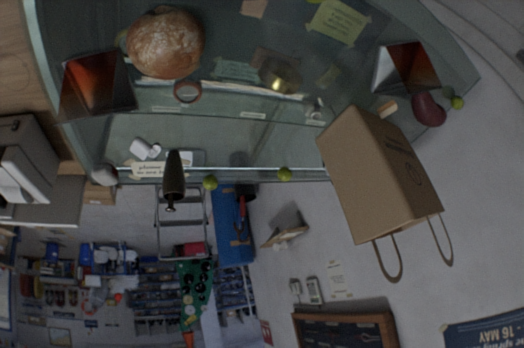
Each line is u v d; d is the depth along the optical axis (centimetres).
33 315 369.6
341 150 43.8
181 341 549.1
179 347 522.7
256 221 215.1
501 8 27.1
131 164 45.3
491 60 33.5
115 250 419.9
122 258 415.9
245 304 648.3
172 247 519.5
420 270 61.0
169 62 21.4
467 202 47.2
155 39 18.8
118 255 427.7
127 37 19.3
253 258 206.5
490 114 38.5
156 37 18.7
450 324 43.9
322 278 115.8
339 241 104.8
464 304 41.6
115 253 416.4
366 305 82.9
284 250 160.2
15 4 11.3
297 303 139.5
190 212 327.1
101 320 493.5
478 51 36.8
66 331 418.6
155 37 18.7
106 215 281.7
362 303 85.4
